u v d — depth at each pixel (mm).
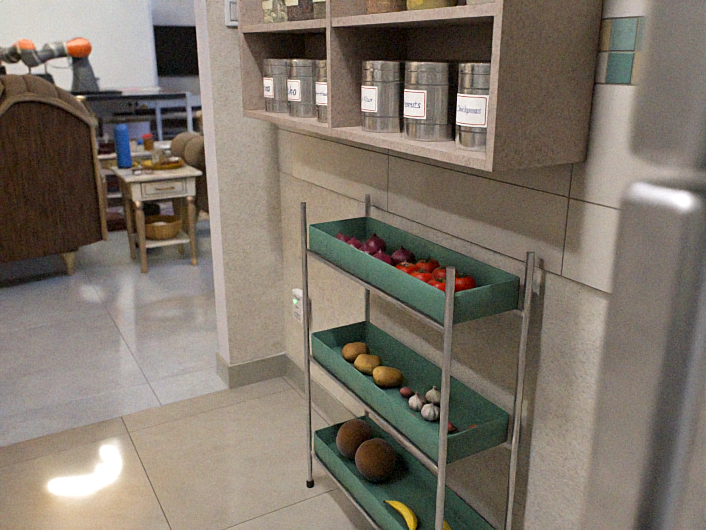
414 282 1271
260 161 2280
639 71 341
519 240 1309
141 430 2188
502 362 1425
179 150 4212
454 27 1367
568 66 1057
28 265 3884
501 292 1247
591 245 1154
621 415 384
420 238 1540
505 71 996
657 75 331
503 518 1507
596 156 1115
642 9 1000
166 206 5329
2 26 6351
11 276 3695
